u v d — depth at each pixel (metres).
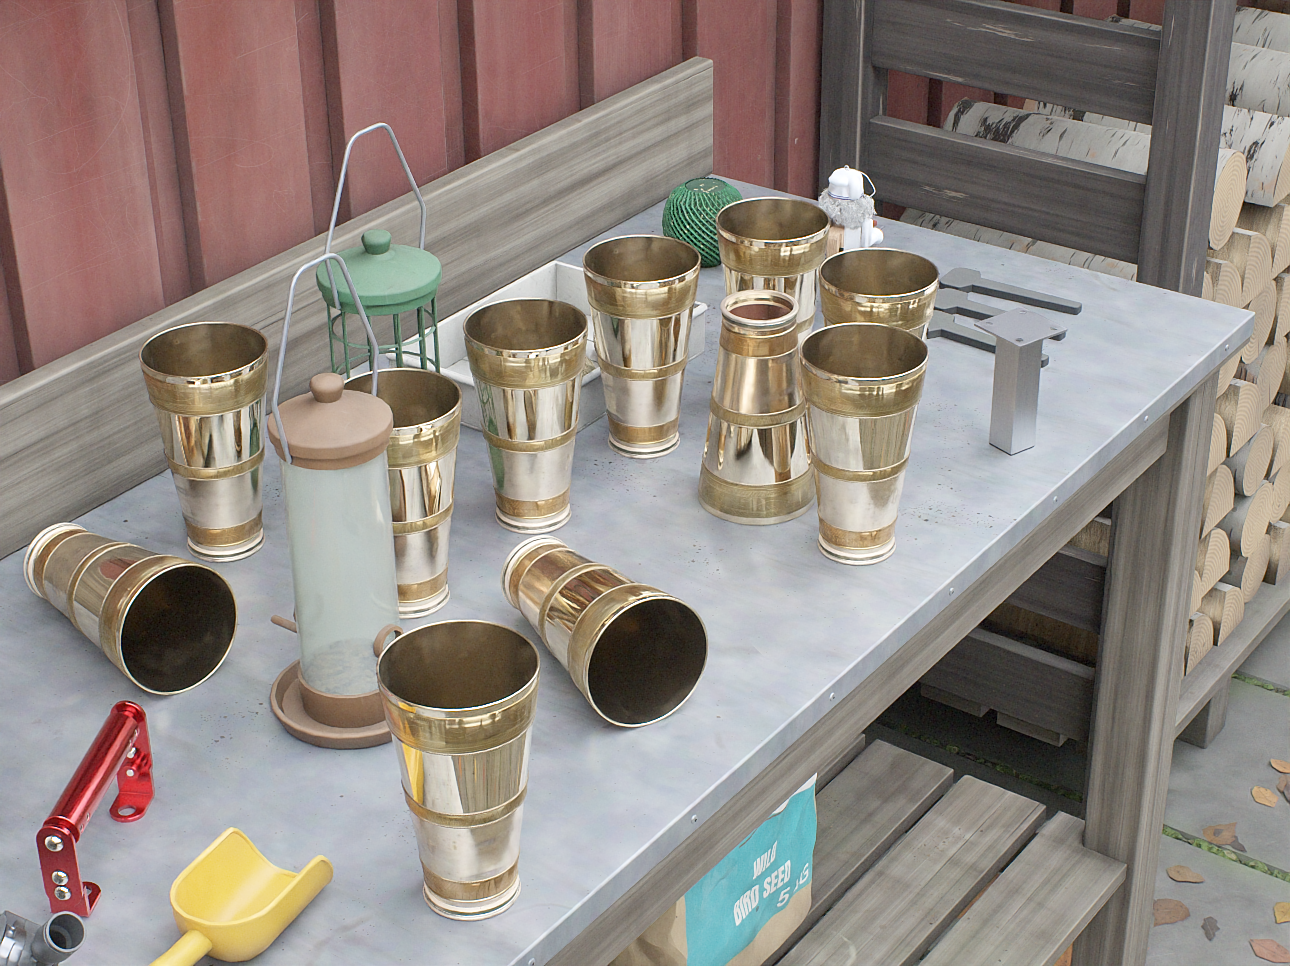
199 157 1.741
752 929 2.088
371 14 1.853
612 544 1.664
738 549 1.656
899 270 1.737
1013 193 2.382
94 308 1.696
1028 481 1.739
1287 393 2.806
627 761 1.433
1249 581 2.915
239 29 1.737
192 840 1.368
